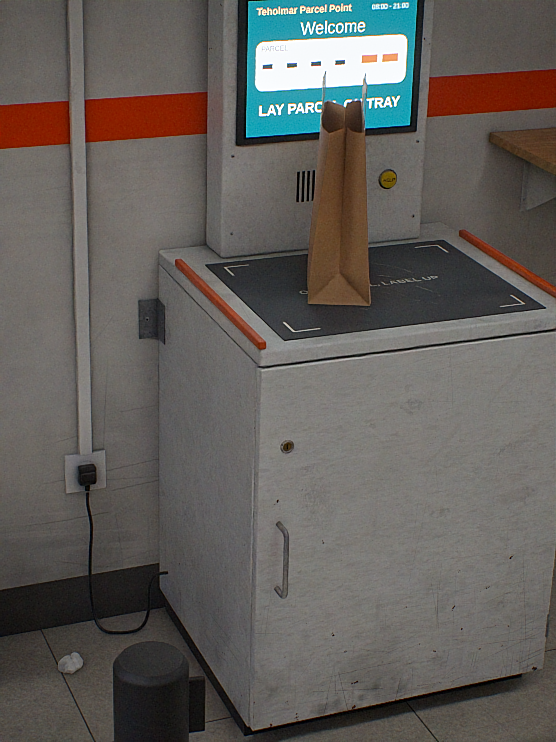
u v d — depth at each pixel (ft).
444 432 9.319
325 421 8.985
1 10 9.262
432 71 10.440
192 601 10.432
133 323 10.321
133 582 11.056
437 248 10.321
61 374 10.267
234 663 9.760
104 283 10.141
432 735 9.931
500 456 9.538
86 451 10.482
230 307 9.134
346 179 9.131
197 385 9.766
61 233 9.909
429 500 9.465
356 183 9.053
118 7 9.510
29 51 9.412
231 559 9.565
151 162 9.954
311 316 9.146
